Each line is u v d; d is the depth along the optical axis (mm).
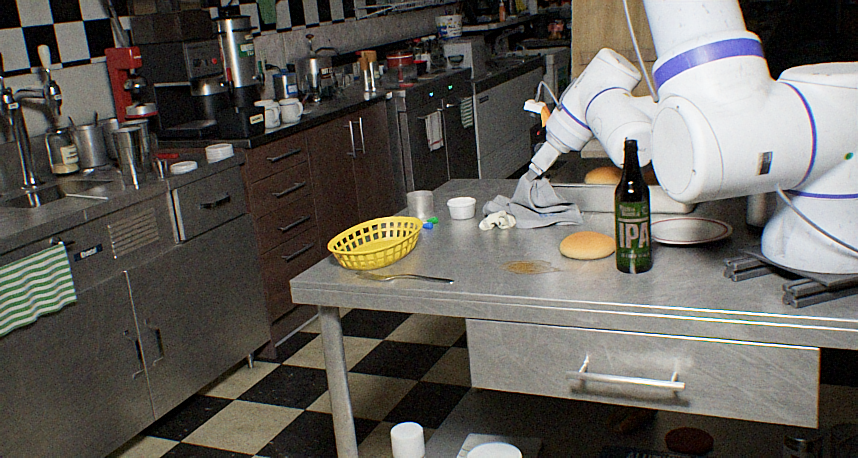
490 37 7186
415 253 1634
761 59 1202
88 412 2513
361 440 2741
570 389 1375
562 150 1725
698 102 1173
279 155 3353
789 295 1218
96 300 2529
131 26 3457
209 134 3405
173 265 2828
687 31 1217
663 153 1247
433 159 4573
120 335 2621
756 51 1198
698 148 1148
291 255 3446
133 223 2683
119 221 2633
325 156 3739
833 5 13847
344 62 4956
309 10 4648
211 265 3005
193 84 3589
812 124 1170
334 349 1596
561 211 1785
